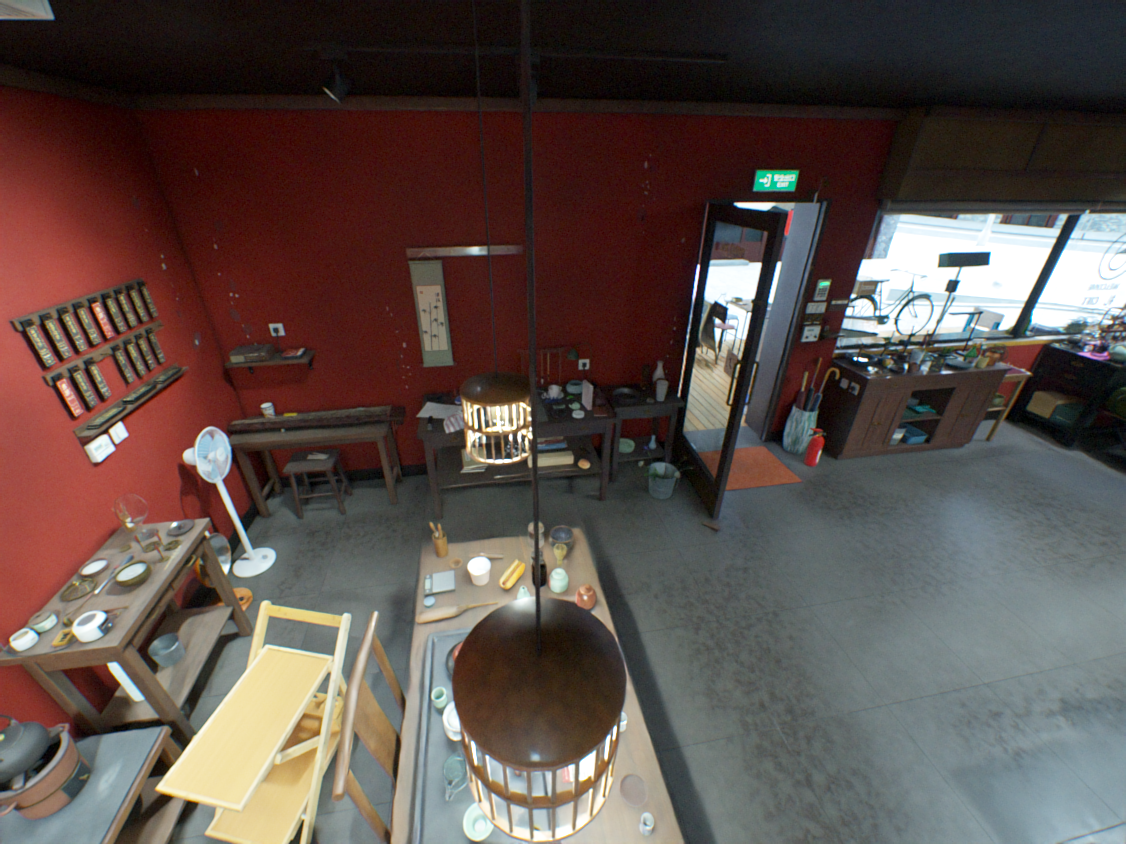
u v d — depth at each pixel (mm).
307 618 1901
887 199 3381
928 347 4172
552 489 3753
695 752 2033
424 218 2982
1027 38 1482
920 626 2591
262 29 1406
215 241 2848
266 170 2714
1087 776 1918
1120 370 3868
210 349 3044
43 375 1847
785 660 2419
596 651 593
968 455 4171
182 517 2630
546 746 498
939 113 2951
